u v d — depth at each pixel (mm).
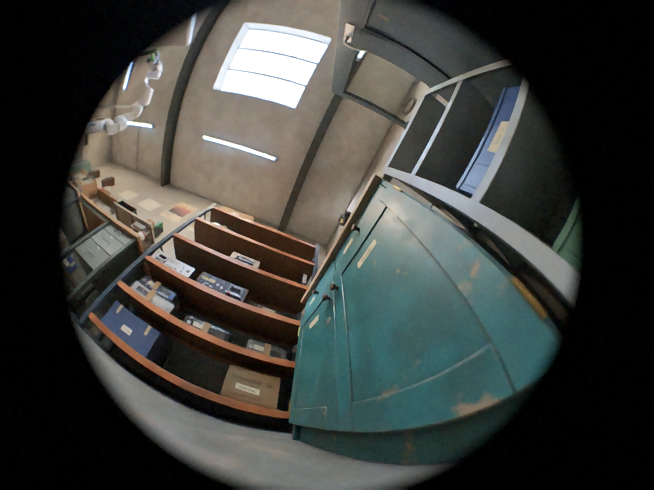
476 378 97
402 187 2621
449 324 175
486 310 128
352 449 198
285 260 1819
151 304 683
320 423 292
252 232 2051
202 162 2405
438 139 413
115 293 668
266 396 693
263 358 824
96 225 776
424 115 572
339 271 667
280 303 1647
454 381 119
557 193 170
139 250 908
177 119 1886
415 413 134
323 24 1167
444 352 160
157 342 610
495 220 188
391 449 138
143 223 1317
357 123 2119
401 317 273
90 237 542
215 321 1222
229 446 156
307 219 3008
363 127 2146
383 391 214
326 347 503
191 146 2221
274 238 2091
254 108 1983
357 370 309
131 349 416
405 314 267
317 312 739
